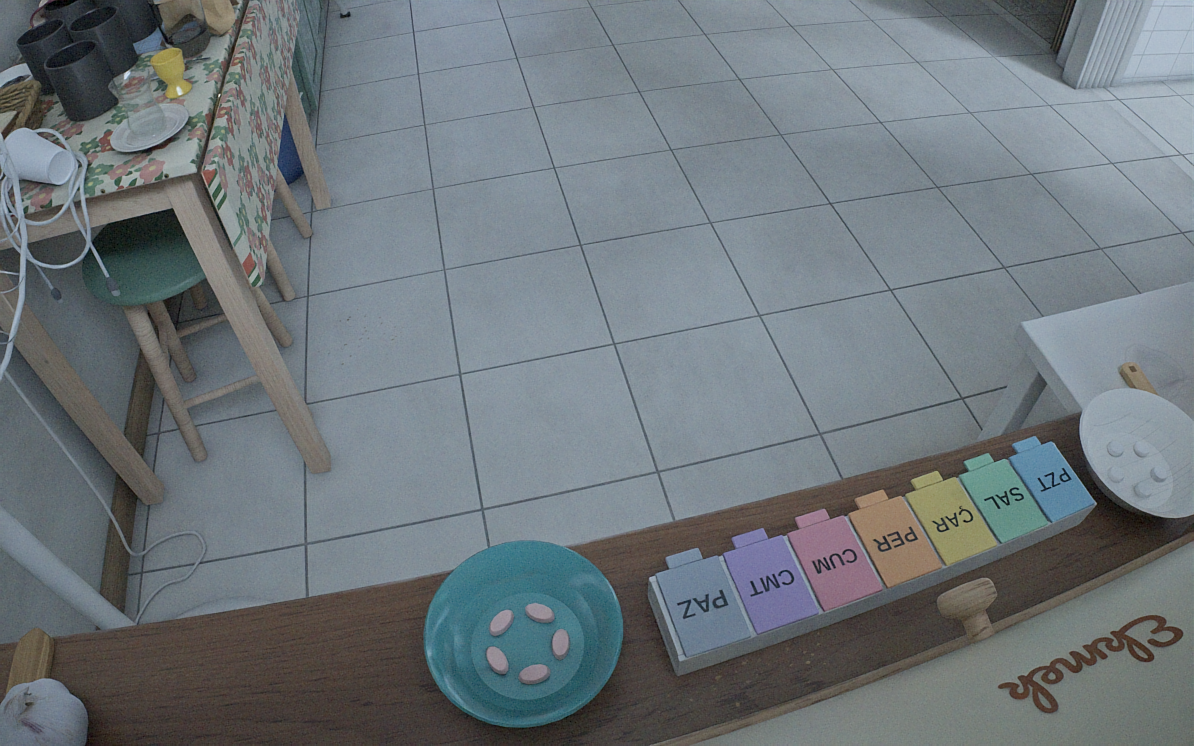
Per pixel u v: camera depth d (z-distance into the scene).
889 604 0.390
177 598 1.278
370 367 1.638
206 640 0.380
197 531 1.372
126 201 0.949
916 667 0.313
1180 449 0.429
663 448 1.490
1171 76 2.501
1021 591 0.390
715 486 1.431
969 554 0.379
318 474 1.459
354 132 2.257
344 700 0.361
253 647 0.378
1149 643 0.246
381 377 1.619
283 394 1.278
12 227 0.864
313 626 0.387
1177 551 0.336
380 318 1.735
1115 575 0.380
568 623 0.384
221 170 0.941
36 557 0.731
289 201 1.827
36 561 0.733
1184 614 0.257
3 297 0.981
